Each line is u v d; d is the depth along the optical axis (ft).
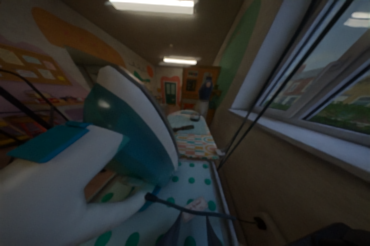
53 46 4.882
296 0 1.766
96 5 4.976
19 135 3.975
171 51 9.640
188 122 2.114
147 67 13.689
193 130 1.663
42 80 4.709
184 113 2.995
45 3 4.427
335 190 0.798
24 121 3.601
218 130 4.438
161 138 0.345
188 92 7.467
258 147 1.749
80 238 0.200
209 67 6.156
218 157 1.017
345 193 0.748
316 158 0.949
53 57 4.946
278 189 1.262
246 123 2.269
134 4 4.493
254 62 2.463
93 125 0.198
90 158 0.171
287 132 1.284
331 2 1.595
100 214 0.245
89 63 12.201
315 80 1.473
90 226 0.216
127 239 0.412
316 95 1.567
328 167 0.859
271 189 1.358
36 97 4.165
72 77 5.821
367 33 1.140
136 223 0.464
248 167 1.924
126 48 9.442
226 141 3.274
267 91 2.676
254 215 1.571
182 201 0.578
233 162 2.553
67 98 4.736
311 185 0.950
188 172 0.798
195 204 0.565
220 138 3.955
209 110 5.739
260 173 1.600
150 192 0.540
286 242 1.069
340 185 0.778
